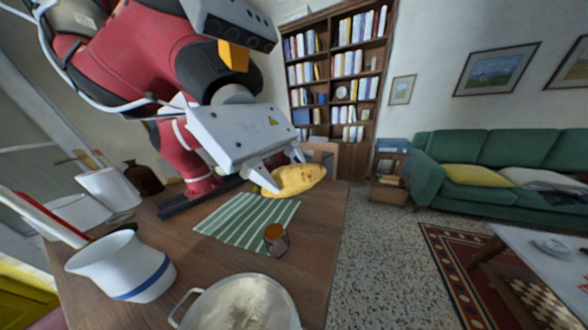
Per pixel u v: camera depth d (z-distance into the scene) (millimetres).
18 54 714
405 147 1555
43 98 745
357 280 958
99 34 147
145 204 749
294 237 478
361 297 869
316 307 302
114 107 175
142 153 1240
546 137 1189
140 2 139
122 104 176
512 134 1273
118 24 144
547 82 1173
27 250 770
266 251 434
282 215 582
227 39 122
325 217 554
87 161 901
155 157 1328
